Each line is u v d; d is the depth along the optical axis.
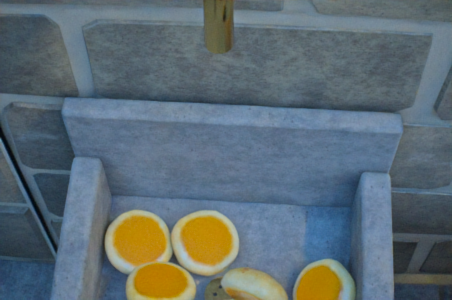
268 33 0.884
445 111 0.988
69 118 0.990
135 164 1.082
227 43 0.598
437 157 1.092
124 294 1.094
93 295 1.046
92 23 0.887
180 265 1.117
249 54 0.915
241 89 0.976
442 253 1.380
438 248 1.363
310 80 0.952
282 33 0.882
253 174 1.088
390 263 0.994
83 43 0.923
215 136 1.008
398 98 0.976
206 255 1.082
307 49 0.901
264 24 0.877
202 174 1.096
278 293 1.014
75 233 1.009
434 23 0.857
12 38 0.912
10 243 1.407
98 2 0.854
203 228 1.095
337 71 0.934
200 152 1.044
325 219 1.155
